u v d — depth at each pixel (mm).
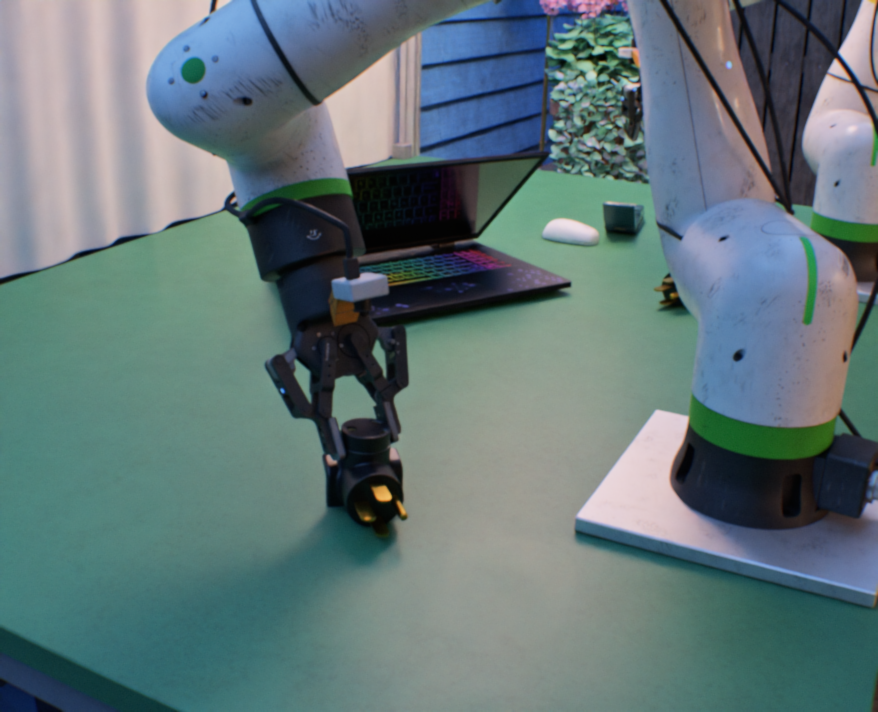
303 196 870
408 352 1291
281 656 720
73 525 874
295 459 1008
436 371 1234
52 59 1538
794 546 847
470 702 680
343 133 2369
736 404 856
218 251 1705
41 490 929
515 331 1375
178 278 1558
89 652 712
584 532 889
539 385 1203
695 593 808
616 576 829
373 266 1575
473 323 1400
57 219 1604
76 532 863
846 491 861
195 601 778
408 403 1143
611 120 2709
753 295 819
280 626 753
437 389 1183
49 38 1523
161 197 1824
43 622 741
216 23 748
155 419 1083
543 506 935
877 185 1549
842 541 855
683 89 941
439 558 848
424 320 1406
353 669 709
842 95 1693
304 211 871
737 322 836
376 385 914
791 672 714
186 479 961
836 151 1565
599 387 1202
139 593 784
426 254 1646
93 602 769
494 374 1230
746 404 850
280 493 943
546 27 3530
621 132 2649
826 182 1594
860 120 1571
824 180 1599
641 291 1562
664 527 874
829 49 855
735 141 951
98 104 1643
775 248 817
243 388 1168
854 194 1561
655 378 1233
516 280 1526
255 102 756
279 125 795
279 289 904
